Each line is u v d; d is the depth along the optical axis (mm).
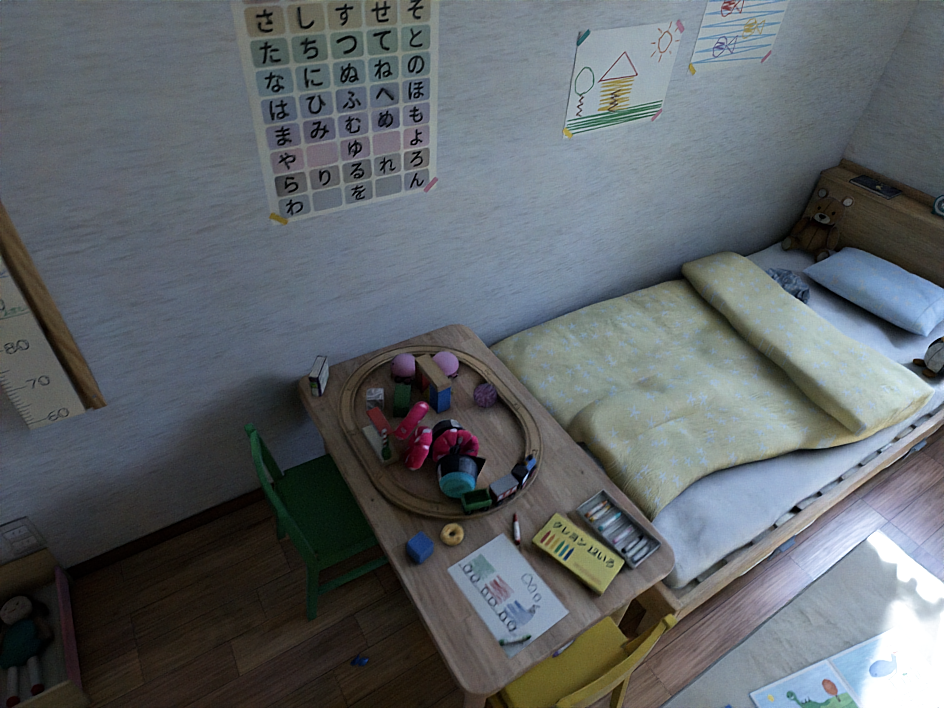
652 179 2033
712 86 1915
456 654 1127
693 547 1508
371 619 1655
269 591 1696
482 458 1364
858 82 2378
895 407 1745
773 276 2378
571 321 2065
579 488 1428
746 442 1693
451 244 1710
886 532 1969
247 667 1544
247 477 1829
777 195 2569
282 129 1253
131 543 1719
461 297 1867
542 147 1678
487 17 1354
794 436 1733
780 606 1755
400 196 1515
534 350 1921
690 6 1663
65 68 999
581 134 1727
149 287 1303
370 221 1513
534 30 1440
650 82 1752
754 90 2045
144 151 1138
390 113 1365
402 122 1394
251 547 1793
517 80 1499
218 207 1280
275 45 1151
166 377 1462
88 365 1334
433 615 1180
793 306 2090
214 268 1359
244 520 1859
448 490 1342
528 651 1139
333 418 1546
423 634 1633
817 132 2436
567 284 2129
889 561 1882
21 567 1535
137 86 1069
